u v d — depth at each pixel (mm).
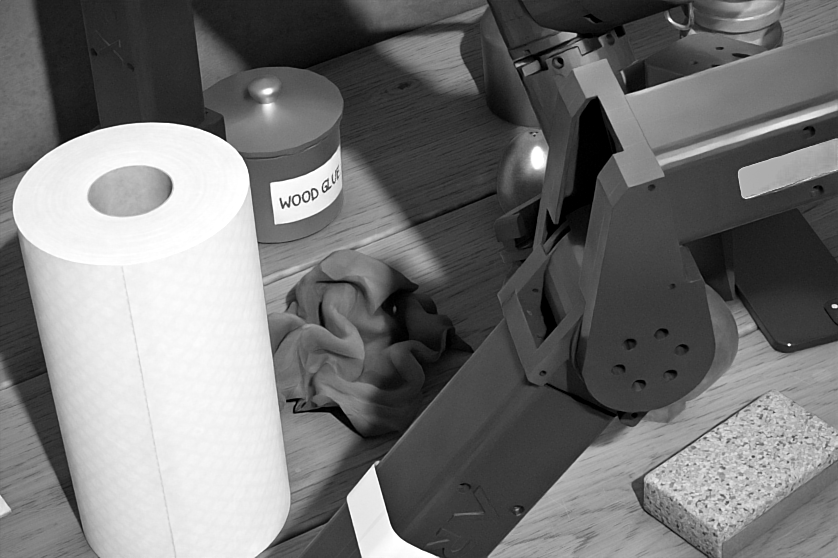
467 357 1338
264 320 1151
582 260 852
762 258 1386
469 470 904
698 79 854
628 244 823
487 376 910
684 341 860
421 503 916
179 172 1113
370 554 930
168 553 1184
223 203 1090
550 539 1212
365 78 1591
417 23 1647
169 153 1127
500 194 1421
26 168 1530
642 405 878
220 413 1135
